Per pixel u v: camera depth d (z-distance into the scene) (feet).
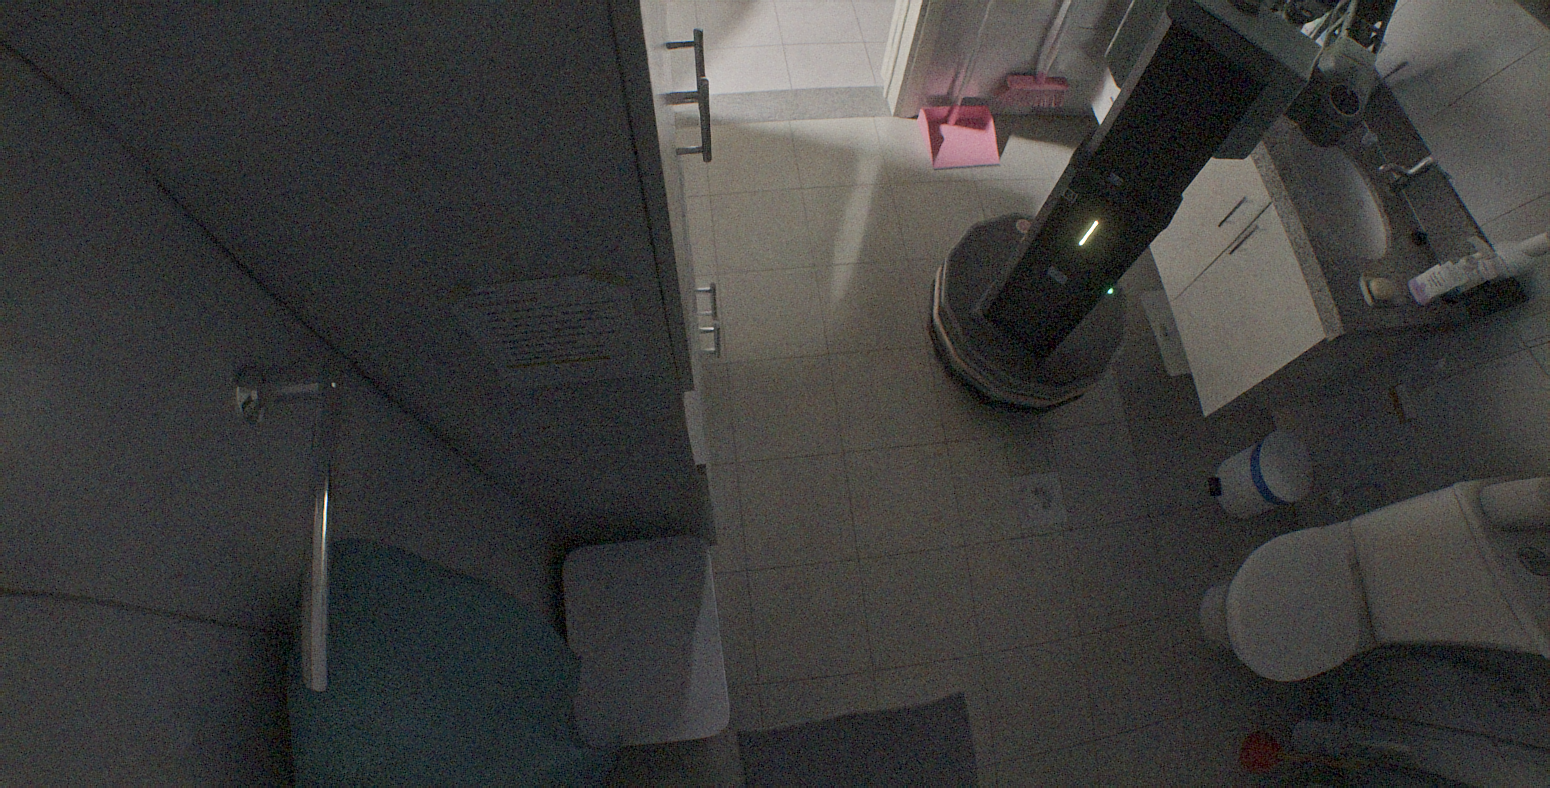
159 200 1.219
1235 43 2.916
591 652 4.379
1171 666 5.832
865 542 6.316
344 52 1.031
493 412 2.642
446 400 2.488
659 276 1.861
